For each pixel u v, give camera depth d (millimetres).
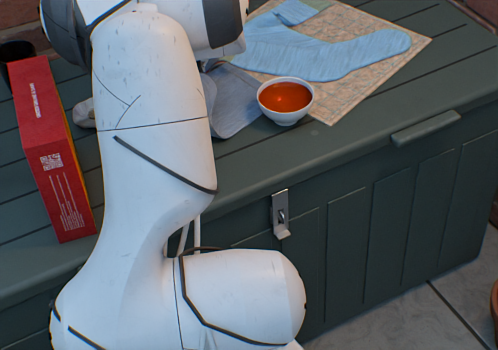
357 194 1439
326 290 1616
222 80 1451
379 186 1457
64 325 710
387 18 1592
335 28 1572
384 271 1683
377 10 1615
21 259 1190
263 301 713
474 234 1779
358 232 1528
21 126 1089
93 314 706
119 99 685
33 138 1070
